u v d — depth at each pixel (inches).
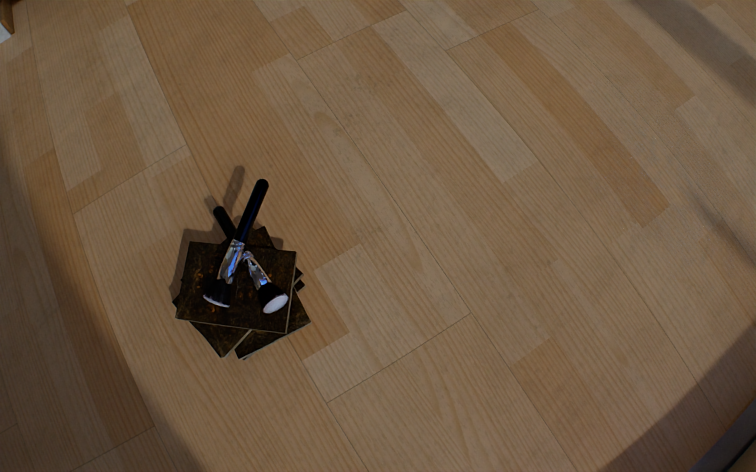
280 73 25.63
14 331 20.61
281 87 25.29
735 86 25.52
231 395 19.74
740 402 18.89
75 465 18.39
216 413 19.46
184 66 26.06
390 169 23.43
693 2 28.19
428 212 22.62
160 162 23.82
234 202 22.93
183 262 21.89
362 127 24.29
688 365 19.71
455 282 21.42
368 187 23.11
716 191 22.88
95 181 23.52
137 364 20.17
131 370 20.07
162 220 22.66
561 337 20.44
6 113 25.51
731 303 20.68
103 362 20.17
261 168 23.56
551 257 21.76
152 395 19.69
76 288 21.44
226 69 25.85
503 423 19.20
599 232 22.15
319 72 25.59
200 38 26.80
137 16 27.82
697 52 26.43
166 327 20.80
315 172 23.43
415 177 23.26
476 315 20.88
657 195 22.82
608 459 18.41
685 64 26.01
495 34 26.52
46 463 18.33
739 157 23.65
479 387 19.77
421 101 24.82
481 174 23.29
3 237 22.46
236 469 18.60
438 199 22.84
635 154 23.67
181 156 23.91
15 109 25.58
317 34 26.61
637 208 22.57
